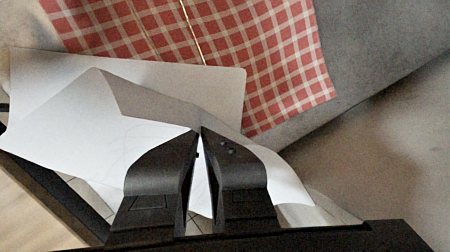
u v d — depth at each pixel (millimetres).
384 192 131
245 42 218
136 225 60
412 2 246
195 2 205
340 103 246
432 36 256
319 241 62
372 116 236
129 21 197
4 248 180
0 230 178
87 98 152
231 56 217
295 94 234
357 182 151
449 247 89
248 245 59
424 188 120
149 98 115
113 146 171
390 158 157
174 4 202
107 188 212
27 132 152
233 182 72
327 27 232
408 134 173
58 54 190
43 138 156
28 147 158
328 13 231
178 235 74
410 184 128
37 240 184
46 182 201
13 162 185
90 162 170
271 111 231
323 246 61
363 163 167
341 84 244
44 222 183
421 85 246
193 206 205
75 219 199
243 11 214
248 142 159
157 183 68
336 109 246
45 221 183
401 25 247
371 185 142
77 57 191
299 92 234
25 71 188
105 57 191
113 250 56
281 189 209
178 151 88
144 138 176
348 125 246
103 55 197
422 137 161
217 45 213
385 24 244
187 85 178
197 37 209
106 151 171
